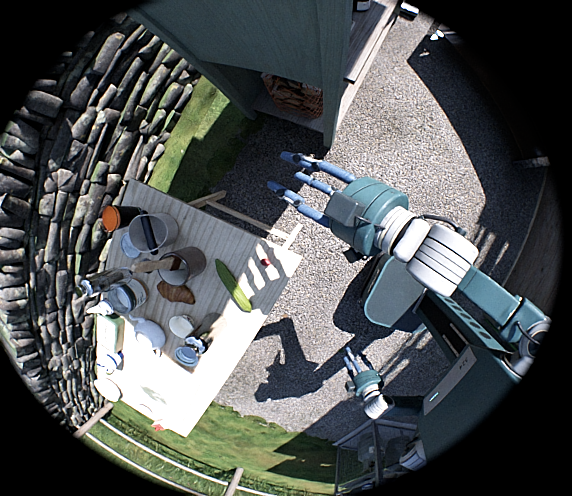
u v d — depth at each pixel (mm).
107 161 1203
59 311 1279
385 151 1288
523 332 276
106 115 980
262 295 742
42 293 1103
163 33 438
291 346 1611
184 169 1528
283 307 1567
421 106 1180
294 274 1516
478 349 398
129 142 1248
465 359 429
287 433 1811
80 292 644
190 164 1515
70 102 750
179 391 881
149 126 1310
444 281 223
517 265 1149
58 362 1333
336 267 1462
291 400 1712
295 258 704
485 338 583
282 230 1482
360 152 1318
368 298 1199
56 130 783
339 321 1517
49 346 1242
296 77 589
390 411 565
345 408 1644
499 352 355
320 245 1457
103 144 1141
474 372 365
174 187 1563
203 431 2027
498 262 1237
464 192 1226
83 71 718
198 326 683
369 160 1317
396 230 267
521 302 320
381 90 1212
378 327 1477
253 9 294
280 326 1596
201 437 2074
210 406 1882
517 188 1116
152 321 826
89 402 1965
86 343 1674
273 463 1987
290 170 1411
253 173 1453
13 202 704
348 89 1143
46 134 737
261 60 542
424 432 381
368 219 272
